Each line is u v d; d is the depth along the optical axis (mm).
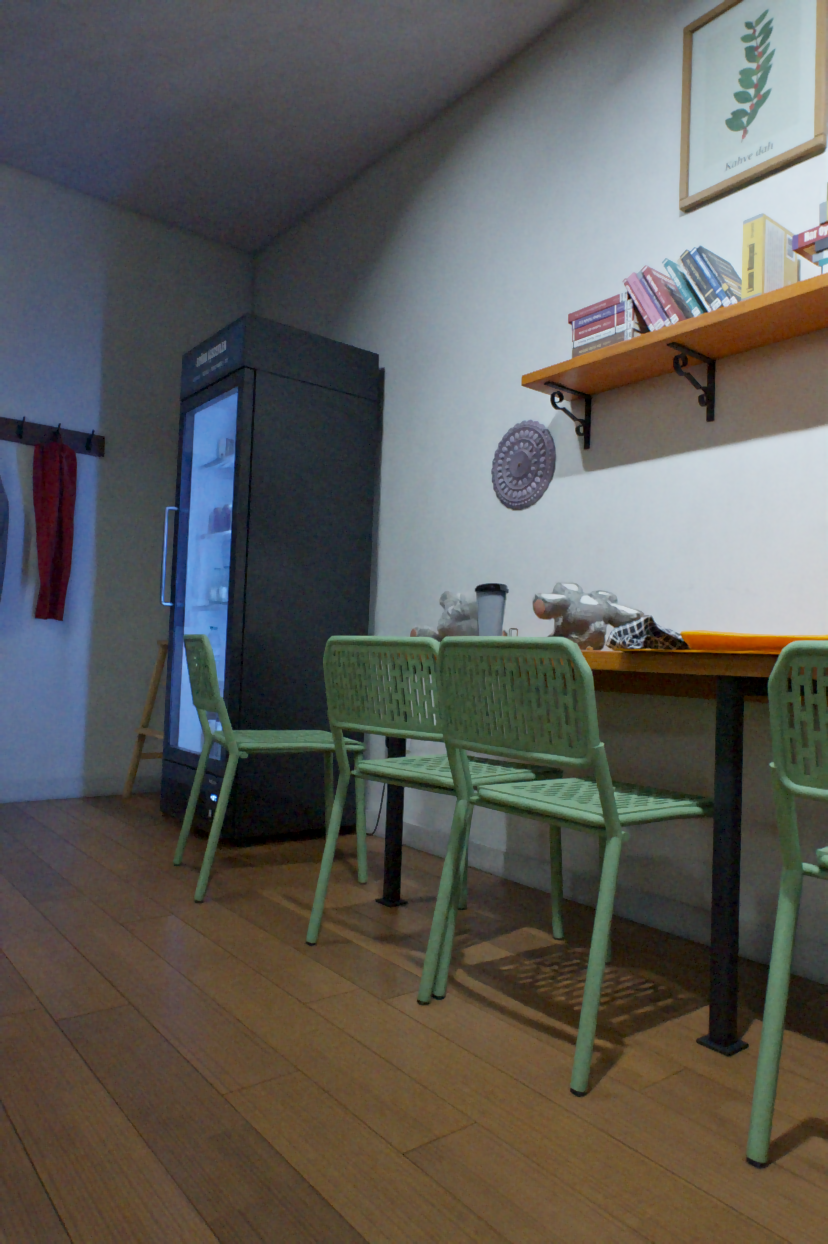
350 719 2028
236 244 4396
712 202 2284
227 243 4389
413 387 3314
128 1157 1175
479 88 3094
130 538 4079
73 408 3917
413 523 3265
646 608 2380
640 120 2495
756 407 2147
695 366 2297
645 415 2420
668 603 2323
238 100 3244
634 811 1551
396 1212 1081
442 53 2950
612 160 2571
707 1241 1048
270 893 2484
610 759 2451
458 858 1811
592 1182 1159
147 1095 1340
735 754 1598
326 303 3883
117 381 4046
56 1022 1586
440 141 3264
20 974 1808
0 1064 1420
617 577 2468
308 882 2618
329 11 2777
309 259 4033
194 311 4294
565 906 2465
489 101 3045
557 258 2732
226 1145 1213
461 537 3034
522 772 2047
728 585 2182
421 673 1843
